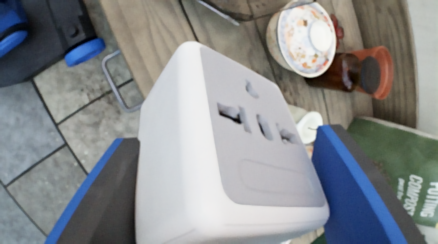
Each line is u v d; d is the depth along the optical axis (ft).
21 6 1.695
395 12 1.127
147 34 0.908
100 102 3.308
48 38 2.270
